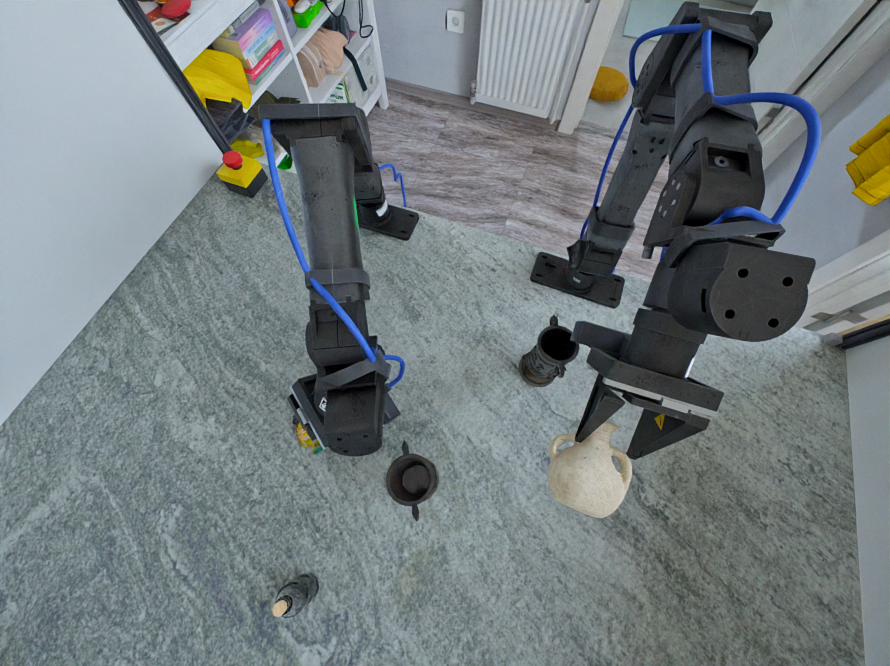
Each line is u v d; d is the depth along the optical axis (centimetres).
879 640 50.4
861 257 107.5
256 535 57.2
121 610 53.3
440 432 63.5
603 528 57.7
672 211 30.8
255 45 113.1
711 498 59.4
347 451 41.4
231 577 55.0
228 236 79.9
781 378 67.5
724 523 58.0
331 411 39.4
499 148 188.5
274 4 112.1
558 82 173.0
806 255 130.4
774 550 56.5
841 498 59.5
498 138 191.4
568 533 57.4
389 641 52.0
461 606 53.6
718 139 30.7
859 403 63.8
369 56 170.5
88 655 51.3
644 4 239.9
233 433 63.3
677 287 28.5
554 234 166.9
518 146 189.1
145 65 66.4
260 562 55.7
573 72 166.9
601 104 202.1
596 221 58.0
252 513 58.4
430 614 53.2
